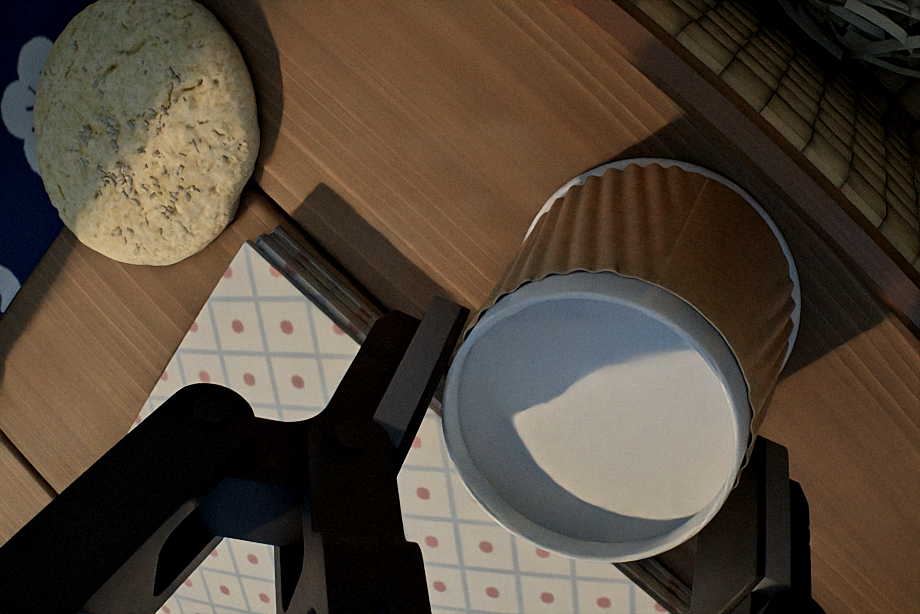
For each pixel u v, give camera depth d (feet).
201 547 0.417
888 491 0.629
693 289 0.453
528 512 0.512
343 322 0.705
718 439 0.456
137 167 0.727
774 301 0.531
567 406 0.479
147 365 0.843
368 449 0.415
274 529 0.423
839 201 0.355
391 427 0.438
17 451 0.983
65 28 0.722
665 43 0.358
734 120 0.358
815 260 0.595
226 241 0.760
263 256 0.705
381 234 0.705
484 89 0.637
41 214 0.826
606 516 0.494
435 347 0.492
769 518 0.471
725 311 0.458
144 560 0.346
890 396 0.605
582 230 0.506
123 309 0.831
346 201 0.706
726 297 0.469
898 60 0.513
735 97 0.359
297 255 0.728
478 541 0.725
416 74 0.651
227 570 0.847
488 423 0.500
